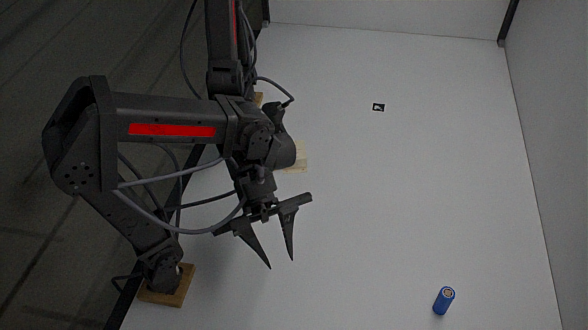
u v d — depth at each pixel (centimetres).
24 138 216.7
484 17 131.0
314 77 125.3
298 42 137.9
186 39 274.0
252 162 68.7
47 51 270.1
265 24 143.3
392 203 94.2
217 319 77.9
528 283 80.7
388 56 131.3
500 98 116.8
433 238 88.0
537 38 105.3
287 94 87.3
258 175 57.7
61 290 160.2
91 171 51.6
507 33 131.2
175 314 78.7
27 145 213.2
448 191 96.0
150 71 251.9
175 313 78.8
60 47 272.7
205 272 84.3
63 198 189.8
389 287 81.1
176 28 283.5
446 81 122.4
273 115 90.0
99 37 279.2
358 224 90.8
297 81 124.2
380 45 135.5
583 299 69.5
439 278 82.0
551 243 83.8
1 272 165.8
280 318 77.7
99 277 163.4
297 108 116.3
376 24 139.8
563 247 78.7
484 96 117.5
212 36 86.2
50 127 53.9
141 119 52.6
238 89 89.7
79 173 50.9
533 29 108.8
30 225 180.5
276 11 143.3
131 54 264.6
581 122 77.9
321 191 97.0
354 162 102.6
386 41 136.9
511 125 109.6
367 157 103.5
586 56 79.0
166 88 240.6
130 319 78.3
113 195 58.0
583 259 71.2
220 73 87.8
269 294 80.9
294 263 85.1
